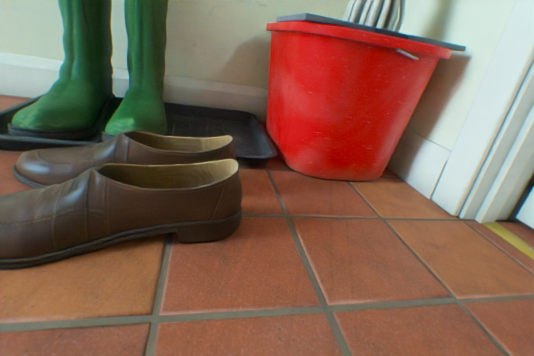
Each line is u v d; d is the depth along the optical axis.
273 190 0.486
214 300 0.271
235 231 0.370
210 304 0.266
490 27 0.472
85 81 0.570
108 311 0.242
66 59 0.564
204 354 0.225
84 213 0.283
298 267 0.329
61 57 0.710
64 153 0.392
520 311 0.322
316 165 0.537
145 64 0.597
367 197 0.519
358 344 0.253
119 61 0.738
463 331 0.284
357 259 0.357
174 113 0.778
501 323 0.301
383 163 0.569
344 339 0.257
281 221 0.408
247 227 0.382
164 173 0.356
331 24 0.428
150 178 0.354
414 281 0.337
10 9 0.653
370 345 0.254
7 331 0.216
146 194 0.297
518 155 0.450
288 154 0.565
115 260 0.293
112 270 0.282
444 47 0.478
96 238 0.296
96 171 0.296
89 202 0.285
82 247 0.288
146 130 0.516
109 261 0.291
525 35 0.406
